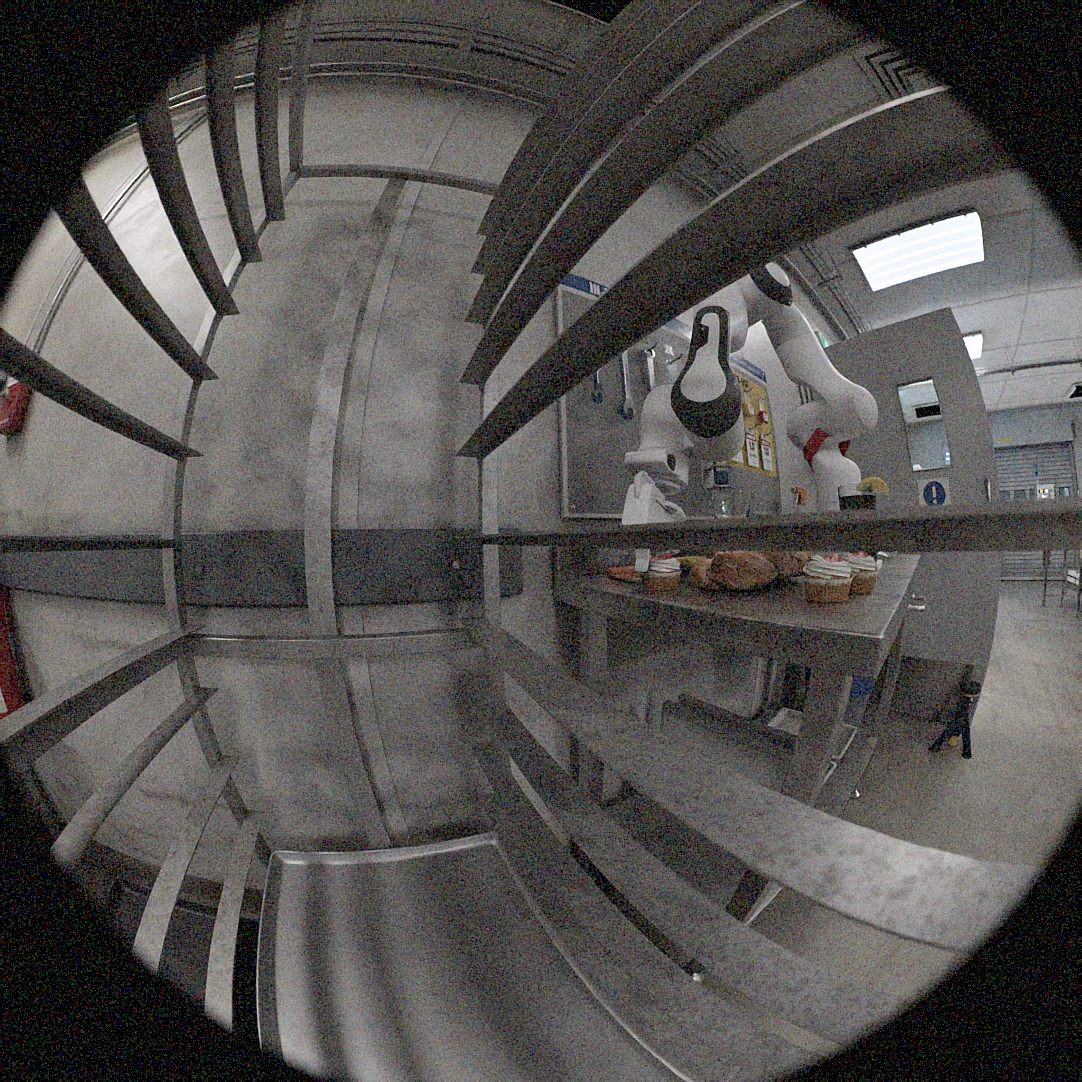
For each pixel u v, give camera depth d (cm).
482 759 44.2
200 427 34.8
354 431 48.9
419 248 52.5
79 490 18.5
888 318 171.6
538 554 64.4
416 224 51.5
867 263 118.9
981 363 143.3
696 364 41.1
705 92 6.0
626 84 9.8
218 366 35.5
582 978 16.6
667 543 16.4
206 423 35.4
